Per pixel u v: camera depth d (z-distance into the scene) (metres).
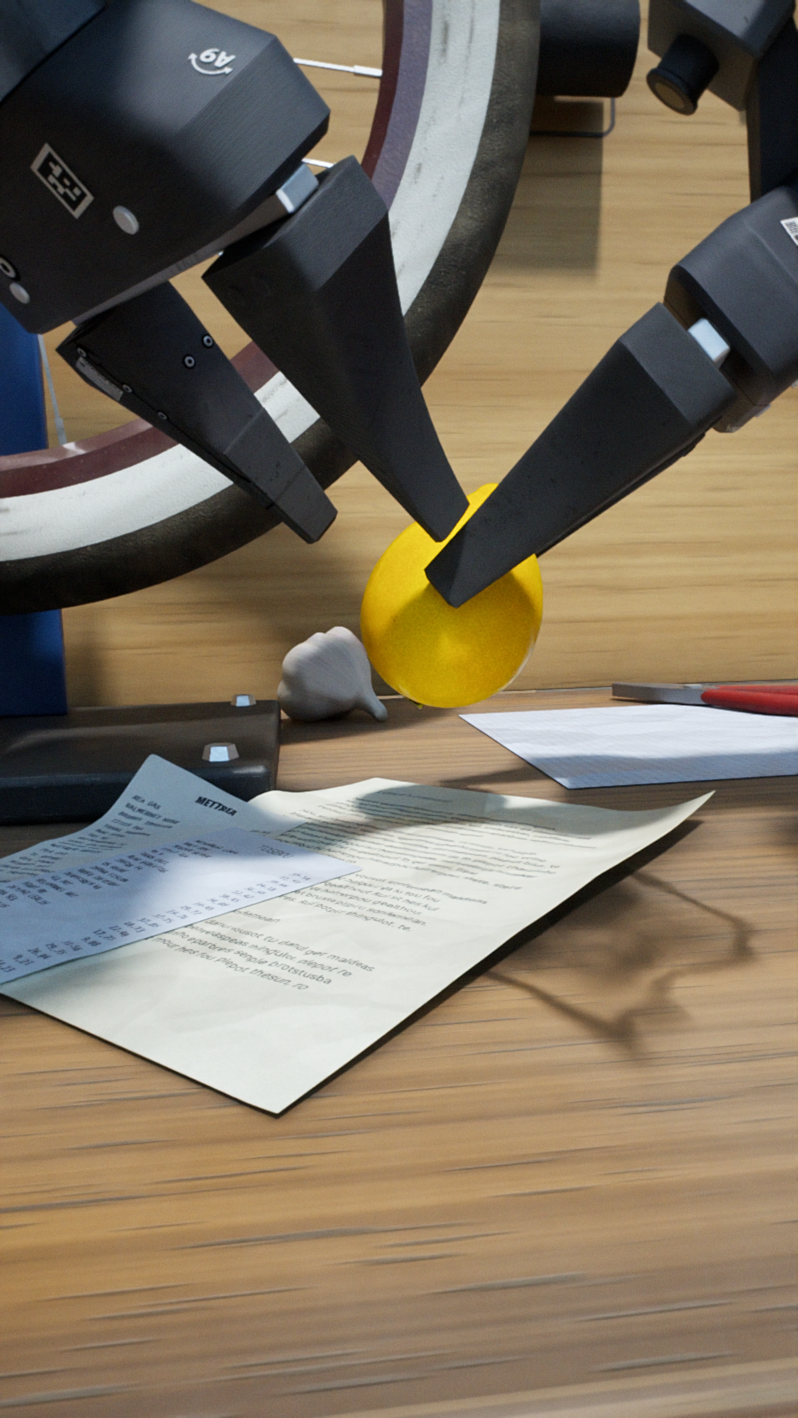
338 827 0.321
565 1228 0.124
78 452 0.402
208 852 0.291
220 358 0.278
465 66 0.387
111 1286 0.115
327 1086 0.160
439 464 0.249
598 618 0.690
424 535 0.287
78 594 0.411
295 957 0.211
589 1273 0.116
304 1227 0.125
